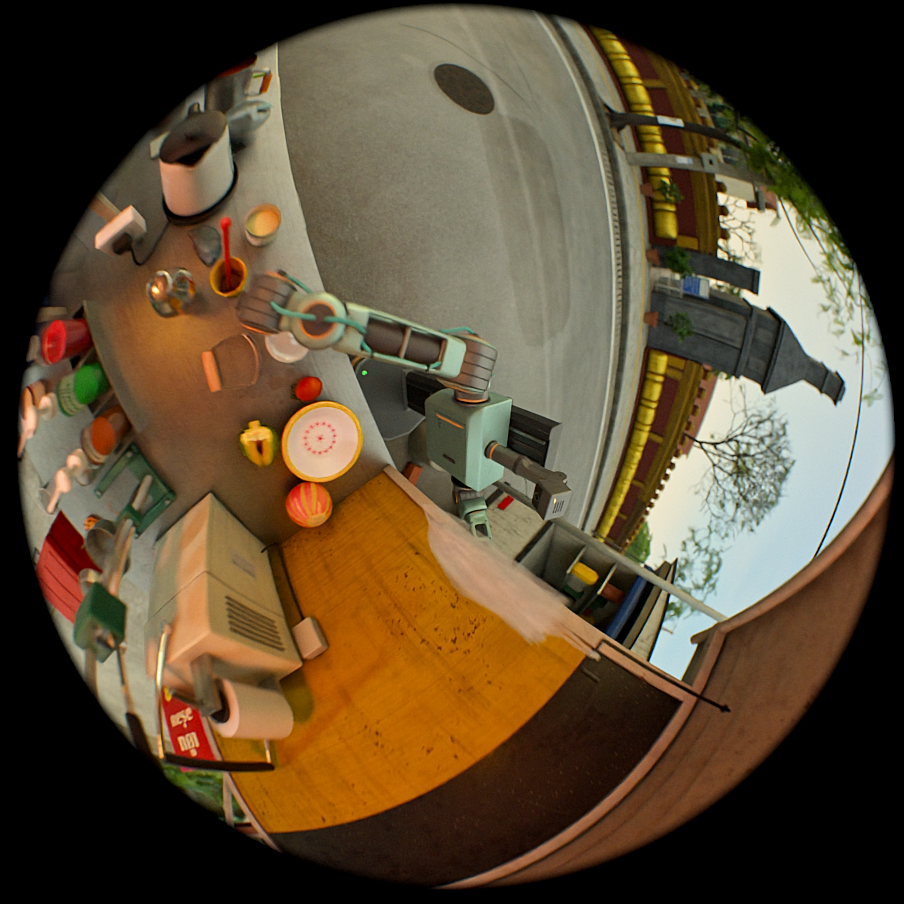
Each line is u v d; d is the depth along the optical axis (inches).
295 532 25.98
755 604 6.59
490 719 10.62
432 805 5.13
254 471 20.52
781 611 4.11
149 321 8.59
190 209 5.88
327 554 23.36
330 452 25.76
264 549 21.37
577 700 10.31
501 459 31.65
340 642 16.15
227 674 8.28
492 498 95.29
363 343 11.87
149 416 11.15
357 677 13.77
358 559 22.52
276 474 22.35
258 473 20.89
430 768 7.85
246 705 6.09
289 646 13.71
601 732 7.80
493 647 14.82
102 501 7.45
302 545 24.61
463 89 25.92
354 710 11.53
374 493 29.11
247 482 20.26
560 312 103.68
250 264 13.26
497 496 95.53
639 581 58.51
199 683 5.22
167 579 9.68
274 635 13.06
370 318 12.17
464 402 31.31
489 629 15.95
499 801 5.11
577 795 4.15
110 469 8.00
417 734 10.12
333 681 13.38
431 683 13.26
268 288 8.25
